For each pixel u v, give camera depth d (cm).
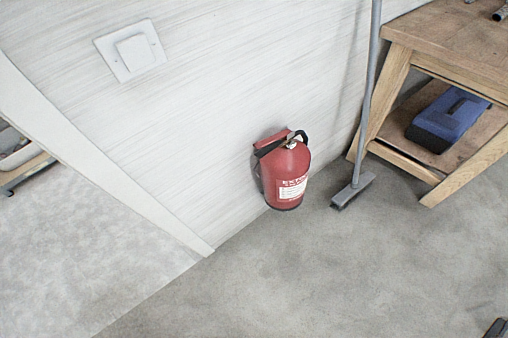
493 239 122.5
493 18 81.6
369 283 116.3
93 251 132.6
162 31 39.1
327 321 108.5
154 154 57.3
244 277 121.6
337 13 62.6
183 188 74.0
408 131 127.5
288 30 56.4
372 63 74.4
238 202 107.4
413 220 131.9
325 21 62.0
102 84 39.0
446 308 106.9
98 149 45.7
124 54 36.4
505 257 116.7
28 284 123.2
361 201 140.0
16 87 30.3
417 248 123.6
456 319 103.7
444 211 133.3
